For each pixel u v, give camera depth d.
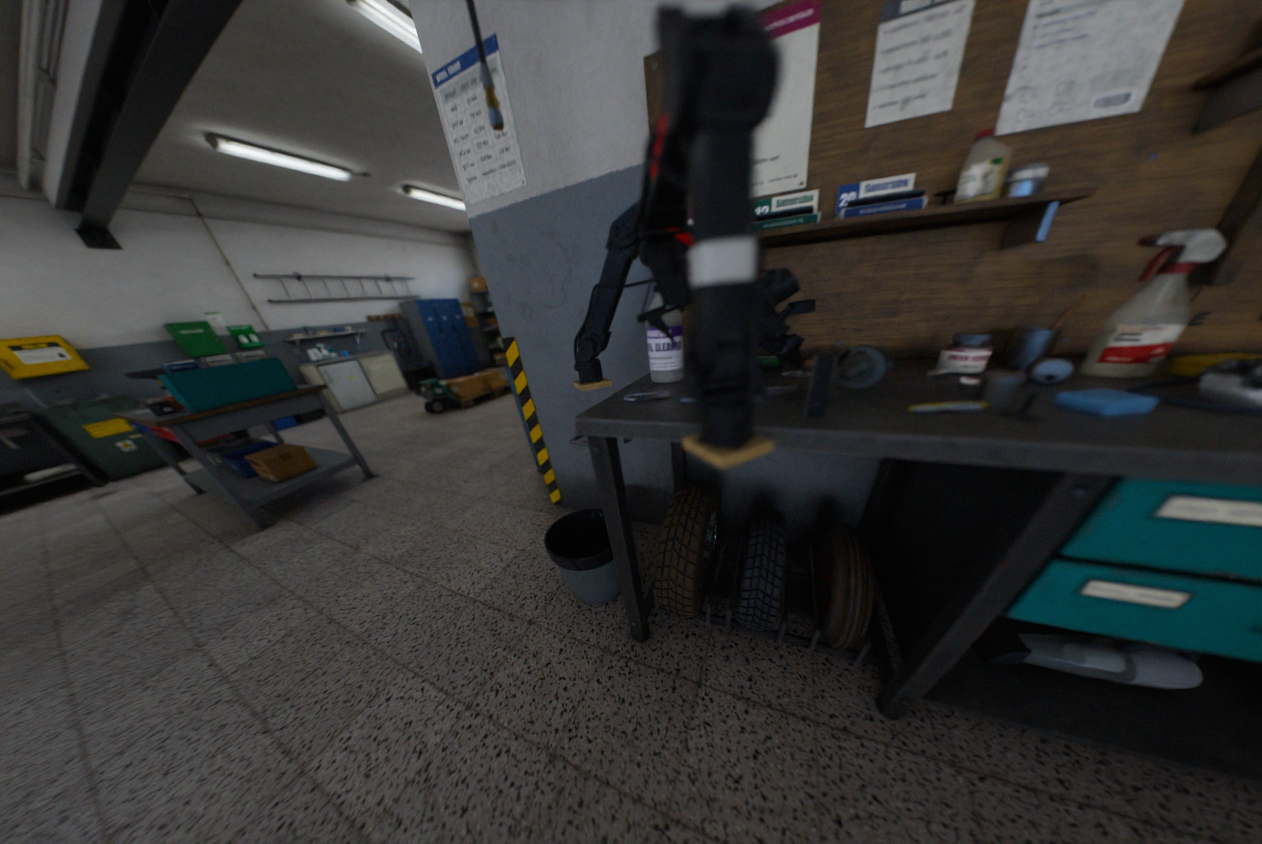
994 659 0.687
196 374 1.485
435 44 0.828
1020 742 0.632
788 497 1.172
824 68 0.583
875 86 0.570
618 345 1.119
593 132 0.812
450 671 0.930
